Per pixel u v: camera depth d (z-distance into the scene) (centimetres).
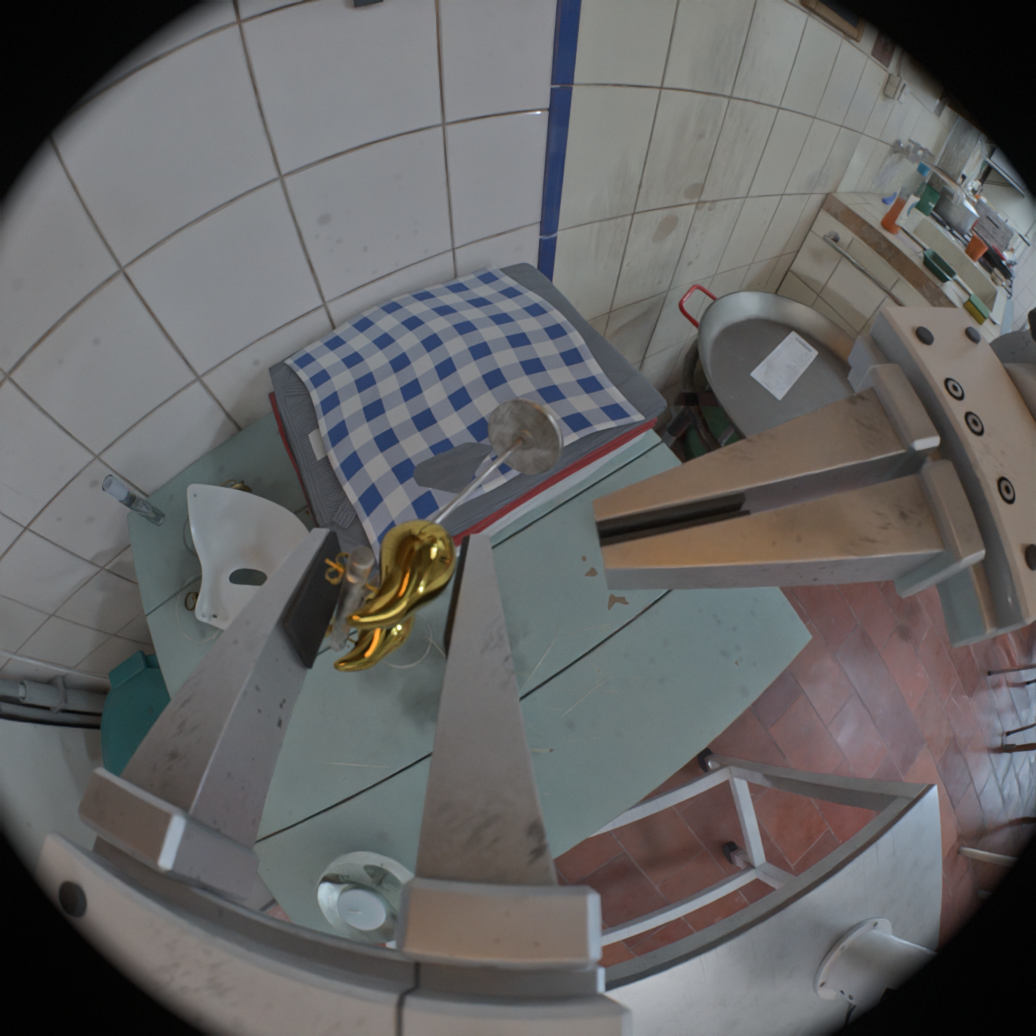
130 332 26.0
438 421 35.6
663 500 8.6
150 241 21.4
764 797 95.8
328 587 10.2
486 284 42.7
